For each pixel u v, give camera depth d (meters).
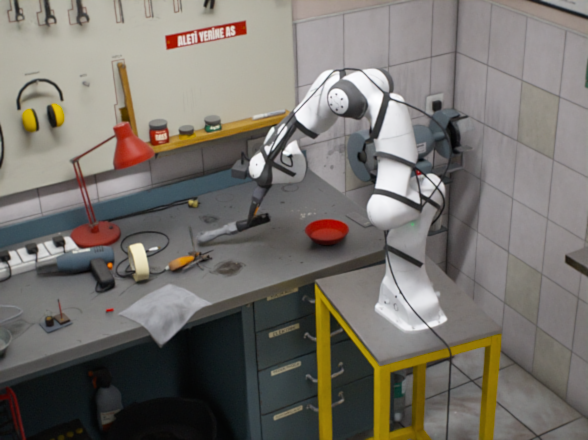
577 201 3.503
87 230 3.329
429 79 3.904
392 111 2.617
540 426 3.743
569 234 3.588
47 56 3.078
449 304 2.878
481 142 3.917
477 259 4.154
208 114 3.443
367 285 2.984
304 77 3.614
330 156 3.820
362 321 2.815
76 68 3.140
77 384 3.521
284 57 3.499
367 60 3.720
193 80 3.360
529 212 3.761
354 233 3.293
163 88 3.317
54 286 3.058
